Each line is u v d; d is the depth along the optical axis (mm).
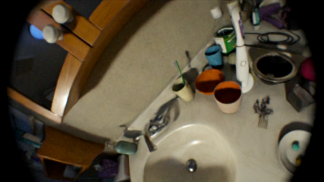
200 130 313
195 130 328
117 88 331
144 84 366
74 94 205
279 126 109
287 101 111
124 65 297
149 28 259
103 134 426
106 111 363
